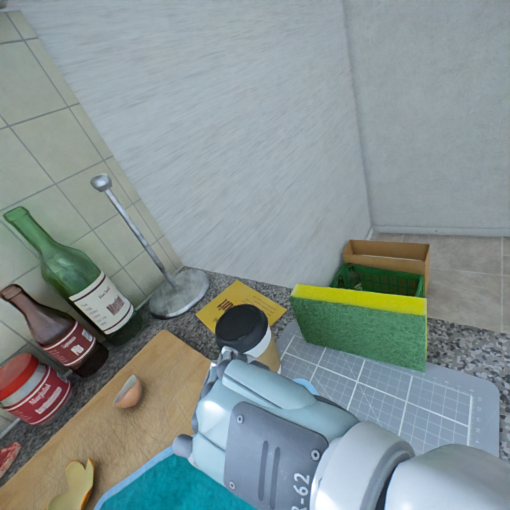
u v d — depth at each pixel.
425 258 1.367
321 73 1.167
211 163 0.735
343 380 0.308
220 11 0.713
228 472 0.102
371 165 1.671
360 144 1.617
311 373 0.329
